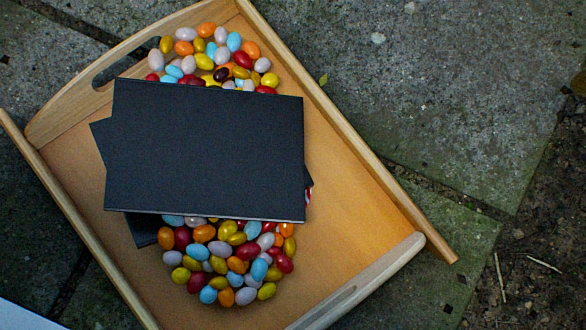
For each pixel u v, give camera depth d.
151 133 0.881
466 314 0.937
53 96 1.007
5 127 0.951
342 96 1.001
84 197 0.960
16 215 0.972
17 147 0.992
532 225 0.961
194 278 0.887
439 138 0.984
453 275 0.944
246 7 0.980
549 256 0.951
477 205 0.968
